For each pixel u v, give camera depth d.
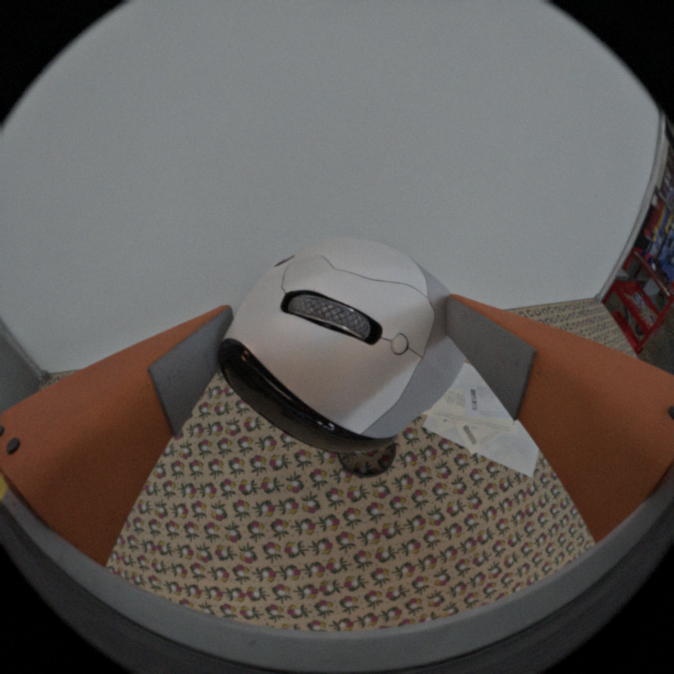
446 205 0.333
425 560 0.256
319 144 0.247
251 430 0.370
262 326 0.081
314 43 0.152
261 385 0.079
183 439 0.349
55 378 0.376
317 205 0.305
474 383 0.428
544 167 0.287
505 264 0.442
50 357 0.350
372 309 0.085
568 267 0.485
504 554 0.244
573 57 0.102
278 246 0.337
